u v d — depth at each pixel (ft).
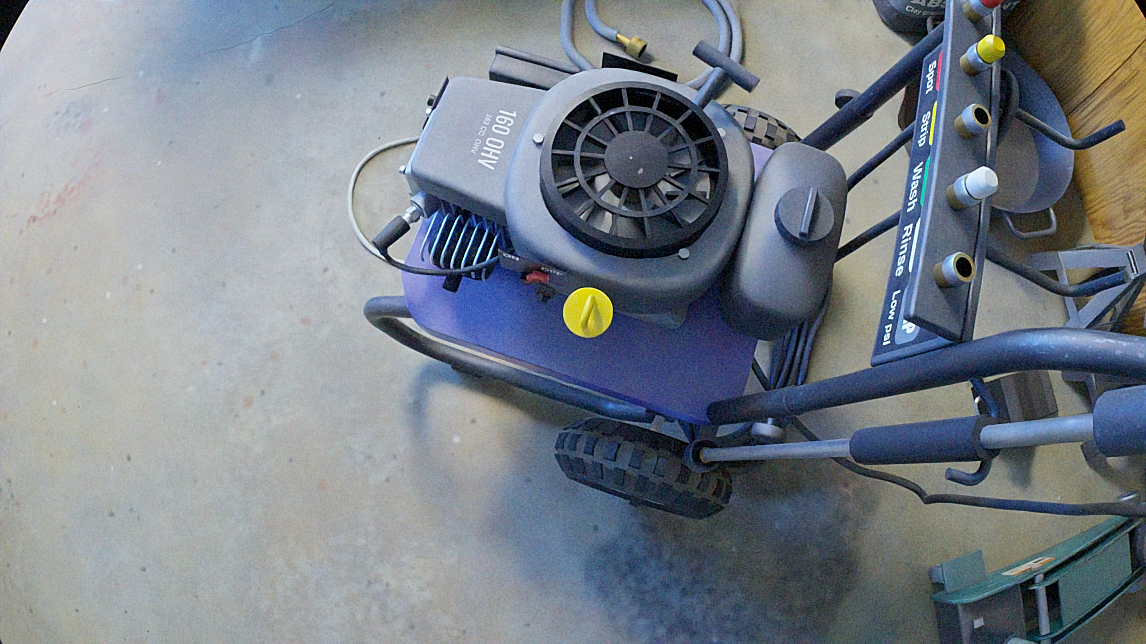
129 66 4.203
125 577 3.513
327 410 3.775
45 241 3.914
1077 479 3.847
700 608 3.632
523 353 2.881
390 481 3.711
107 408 3.714
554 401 3.836
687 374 2.889
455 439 3.770
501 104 2.537
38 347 3.766
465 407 3.810
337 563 3.606
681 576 3.665
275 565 3.585
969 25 1.667
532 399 3.833
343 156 4.092
